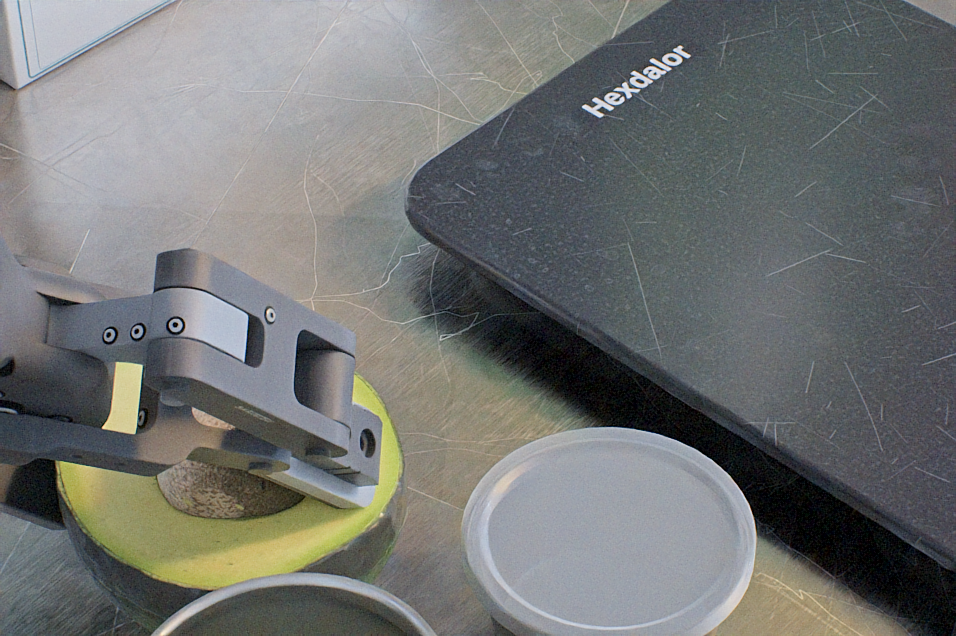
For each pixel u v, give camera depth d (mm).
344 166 706
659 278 643
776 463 620
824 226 657
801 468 596
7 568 596
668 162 677
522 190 669
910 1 1632
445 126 718
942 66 708
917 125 688
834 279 642
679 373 618
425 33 751
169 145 713
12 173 705
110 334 462
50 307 468
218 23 756
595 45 746
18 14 718
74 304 470
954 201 664
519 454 623
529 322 658
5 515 609
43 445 483
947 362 619
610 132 687
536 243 653
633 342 626
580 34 750
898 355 621
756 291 639
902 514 582
